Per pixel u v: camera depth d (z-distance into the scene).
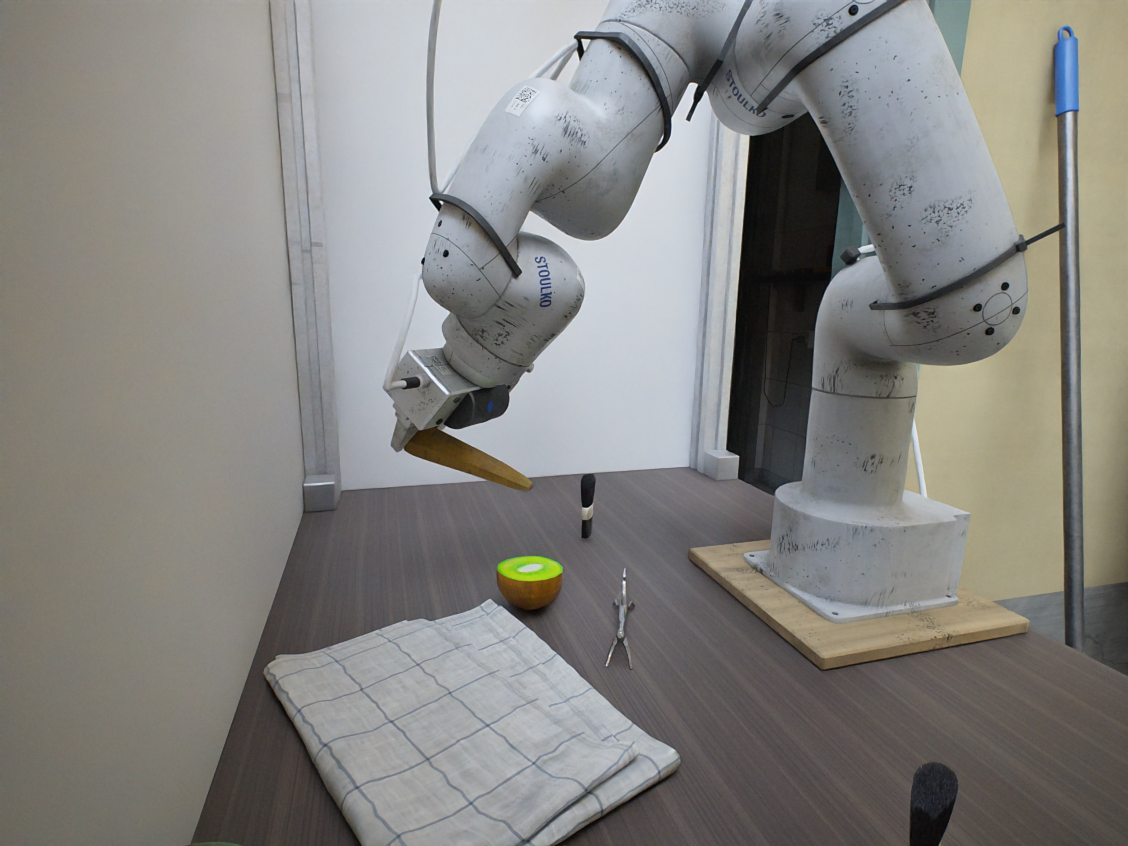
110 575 0.219
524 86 0.402
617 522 0.717
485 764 0.331
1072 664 0.447
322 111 0.720
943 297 0.369
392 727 0.358
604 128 0.417
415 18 0.727
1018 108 0.937
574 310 0.463
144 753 0.242
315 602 0.520
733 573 0.560
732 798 0.322
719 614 0.510
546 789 0.309
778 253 3.158
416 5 0.725
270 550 0.519
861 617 0.479
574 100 0.405
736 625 0.493
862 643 0.448
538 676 0.413
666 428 0.937
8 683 0.159
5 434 0.162
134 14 0.268
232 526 0.395
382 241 0.768
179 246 0.314
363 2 0.709
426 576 0.571
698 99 0.459
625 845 0.293
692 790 0.327
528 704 0.381
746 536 0.680
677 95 0.437
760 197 3.092
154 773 0.251
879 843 0.296
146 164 0.274
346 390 0.793
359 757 0.327
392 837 0.277
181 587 0.293
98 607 0.209
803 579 0.510
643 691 0.408
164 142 0.299
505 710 0.374
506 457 0.874
